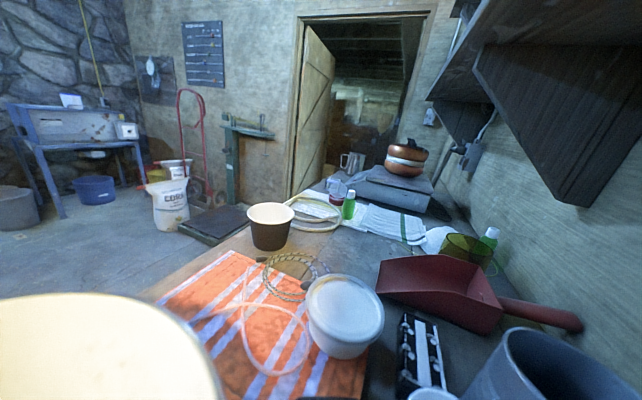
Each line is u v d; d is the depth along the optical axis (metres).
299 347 0.249
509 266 0.439
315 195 0.740
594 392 0.164
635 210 0.247
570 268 0.306
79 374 0.146
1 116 1.762
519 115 0.302
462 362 0.262
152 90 2.385
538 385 0.193
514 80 0.293
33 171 2.008
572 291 0.294
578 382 0.172
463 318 0.288
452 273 0.370
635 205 0.248
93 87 2.235
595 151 0.282
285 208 0.463
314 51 1.881
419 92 1.420
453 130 0.820
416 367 0.223
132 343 0.145
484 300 0.306
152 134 2.737
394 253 0.469
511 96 0.299
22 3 1.729
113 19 2.239
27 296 0.149
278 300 0.308
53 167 2.105
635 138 0.265
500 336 0.304
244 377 0.215
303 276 0.367
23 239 1.553
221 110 2.154
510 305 0.296
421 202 0.678
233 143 2.057
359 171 1.038
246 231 0.476
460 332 0.301
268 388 0.209
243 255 0.391
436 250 0.470
